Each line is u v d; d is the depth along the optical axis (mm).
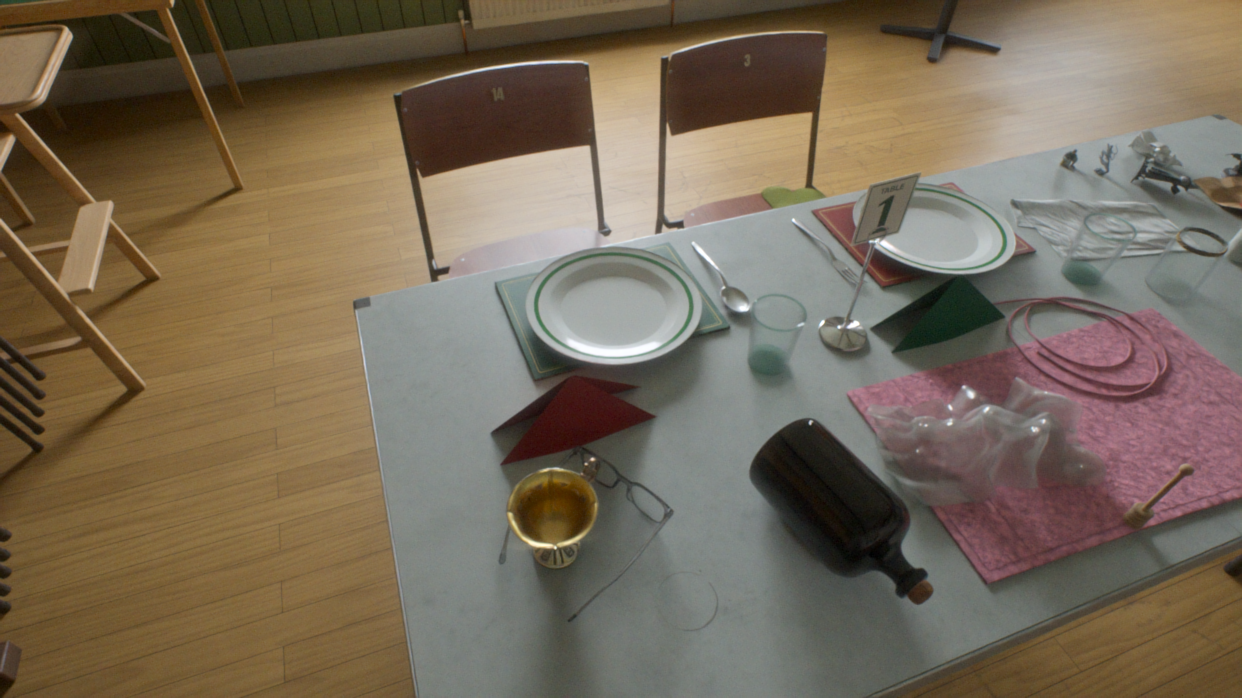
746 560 766
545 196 2581
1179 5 4026
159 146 2806
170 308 2133
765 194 1792
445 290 1079
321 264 2289
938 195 1237
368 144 2833
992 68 3401
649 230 2439
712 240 1175
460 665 685
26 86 1465
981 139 2911
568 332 995
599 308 1037
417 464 851
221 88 3169
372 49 3318
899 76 3328
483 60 3408
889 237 1168
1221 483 838
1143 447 874
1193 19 3876
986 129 2972
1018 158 1373
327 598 1495
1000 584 750
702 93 1608
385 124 2951
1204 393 939
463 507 810
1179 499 822
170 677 1378
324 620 1461
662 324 1014
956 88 3244
